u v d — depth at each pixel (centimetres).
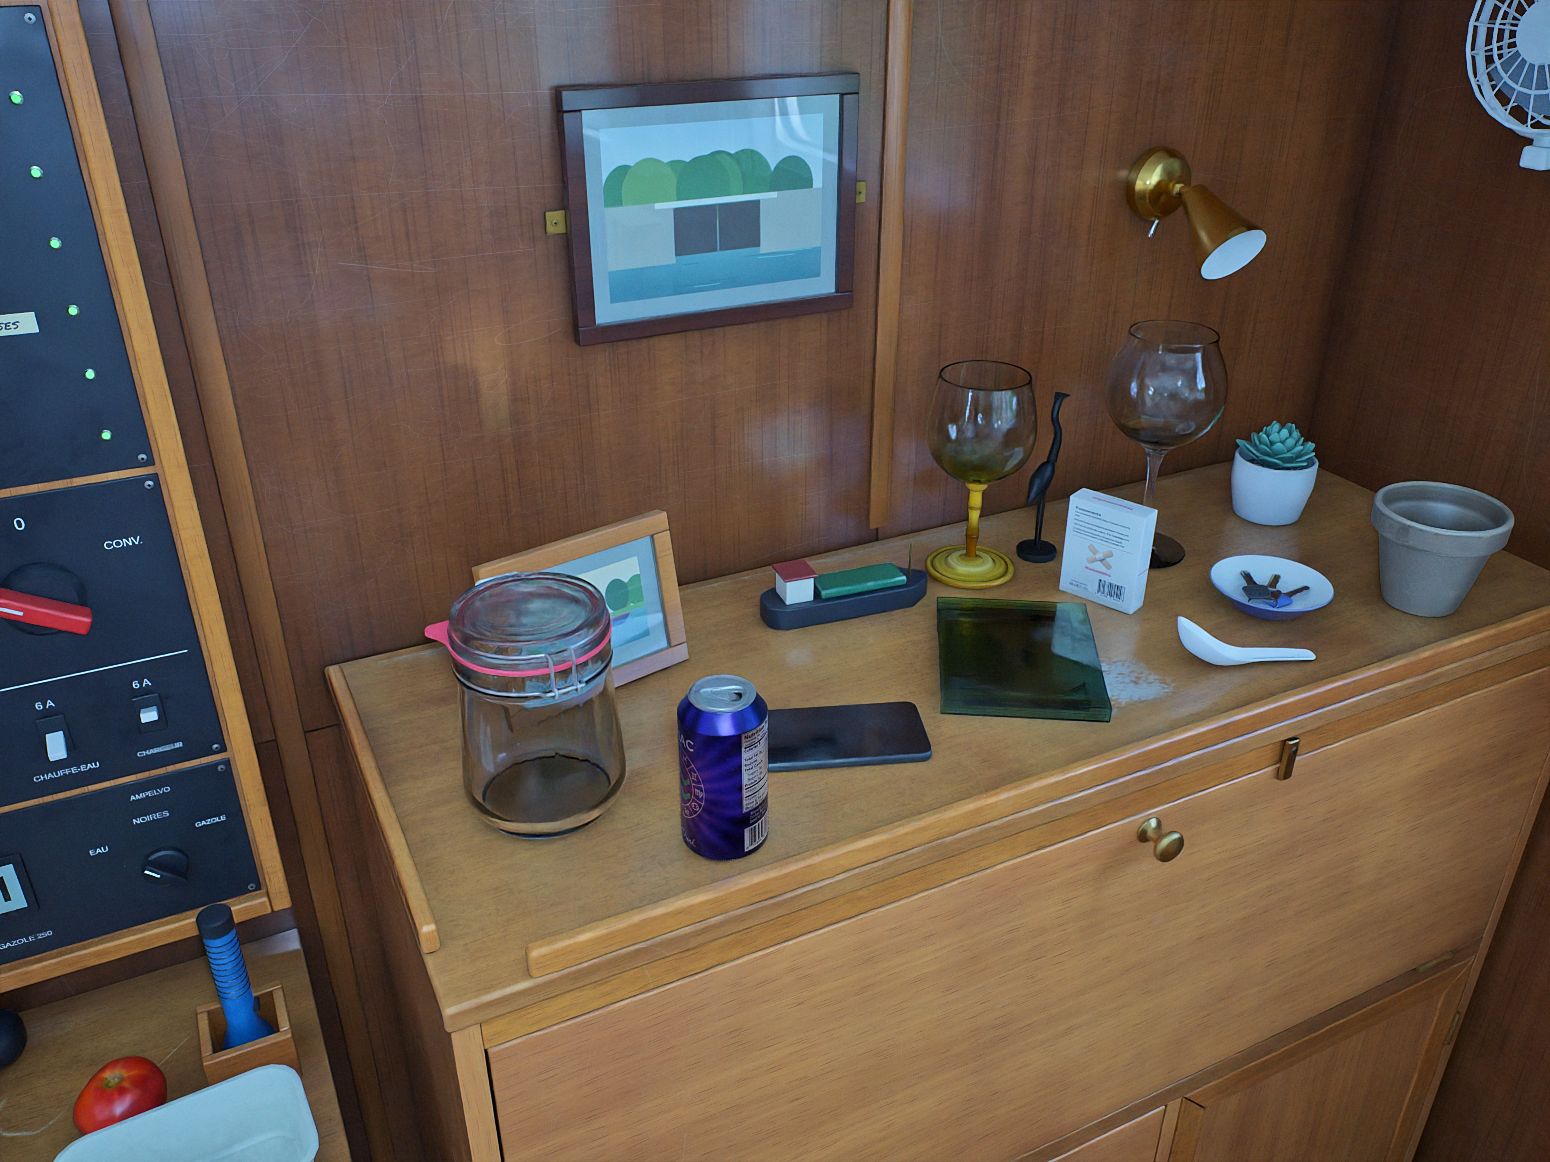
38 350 81.8
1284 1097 133.3
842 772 94.9
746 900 81.7
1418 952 132.0
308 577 104.2
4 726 91.0
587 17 95.4
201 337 92.4
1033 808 91.3
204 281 90.9
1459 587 113.3
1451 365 134.3
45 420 83.7
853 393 120.9
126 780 97.2
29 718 91.6
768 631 113.3
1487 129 125.3
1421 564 112.4
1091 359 132.7
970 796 92.4
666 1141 90.0
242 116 87.9
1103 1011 109.0
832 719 99.5
